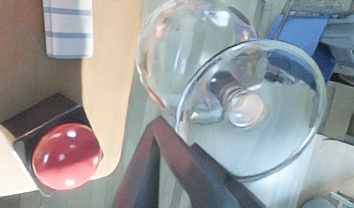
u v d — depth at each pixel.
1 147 0.429
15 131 0.389
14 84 0.417
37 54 0.425
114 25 0.487
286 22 1.715
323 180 3.418
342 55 1.627
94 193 1.443
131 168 0.144
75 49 0.435
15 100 0.424
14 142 0.371
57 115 0.400
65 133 0.379
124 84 0.530
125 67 0.522
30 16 0.406
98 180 1.436
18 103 0.427
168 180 1.752
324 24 1.567
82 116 0.419
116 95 0.526
